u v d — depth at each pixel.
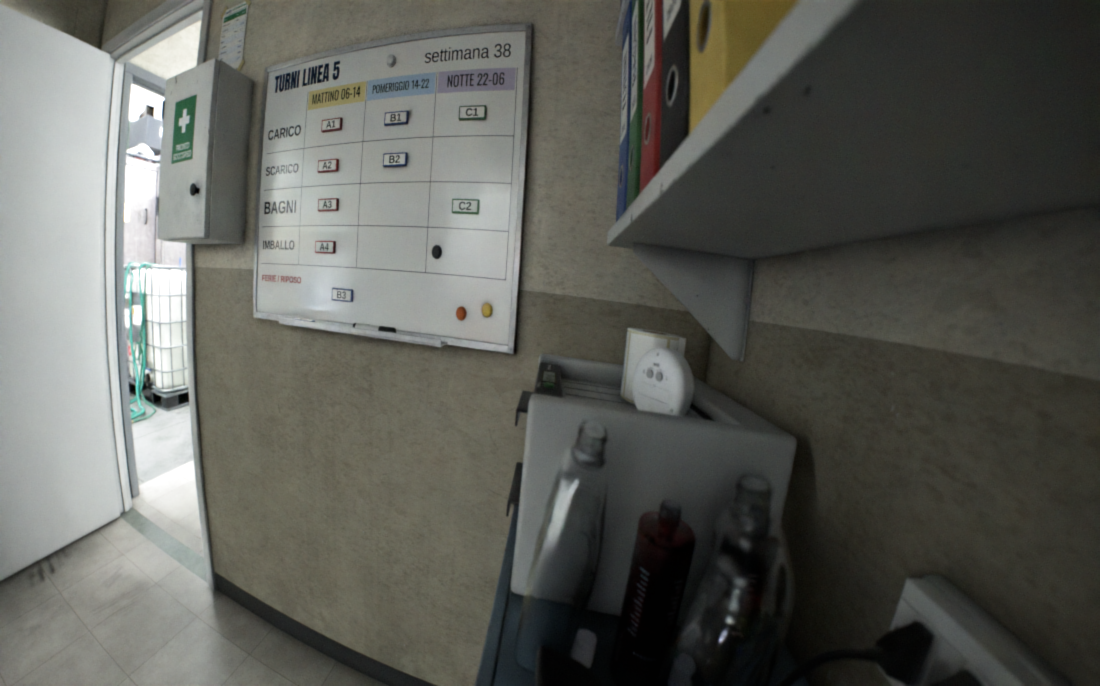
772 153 0.209
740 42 0.194
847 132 0.154
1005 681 0.099
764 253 0.521
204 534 1.347
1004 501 0.141
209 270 1.198
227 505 1.294
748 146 0.211
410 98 0.914
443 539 1.028
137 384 3.057
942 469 0.202
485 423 0.958
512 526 0.656
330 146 0.994
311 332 1.086
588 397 0.632
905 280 0.258
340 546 1.141
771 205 0.306
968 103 0.090
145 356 3.087
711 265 0.628
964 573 0.165
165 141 0.999
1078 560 0.081
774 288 0.523
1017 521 0.128
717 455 0.389
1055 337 0.110
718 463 0.389
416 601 1.079
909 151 0.142
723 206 0.348
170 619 1.180
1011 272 0.145
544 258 0.874
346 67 0.956
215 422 1.263
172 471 2.170
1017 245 0.139
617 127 0.793
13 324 1.065
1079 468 0.089
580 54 0.796
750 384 0.586
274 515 1.217
